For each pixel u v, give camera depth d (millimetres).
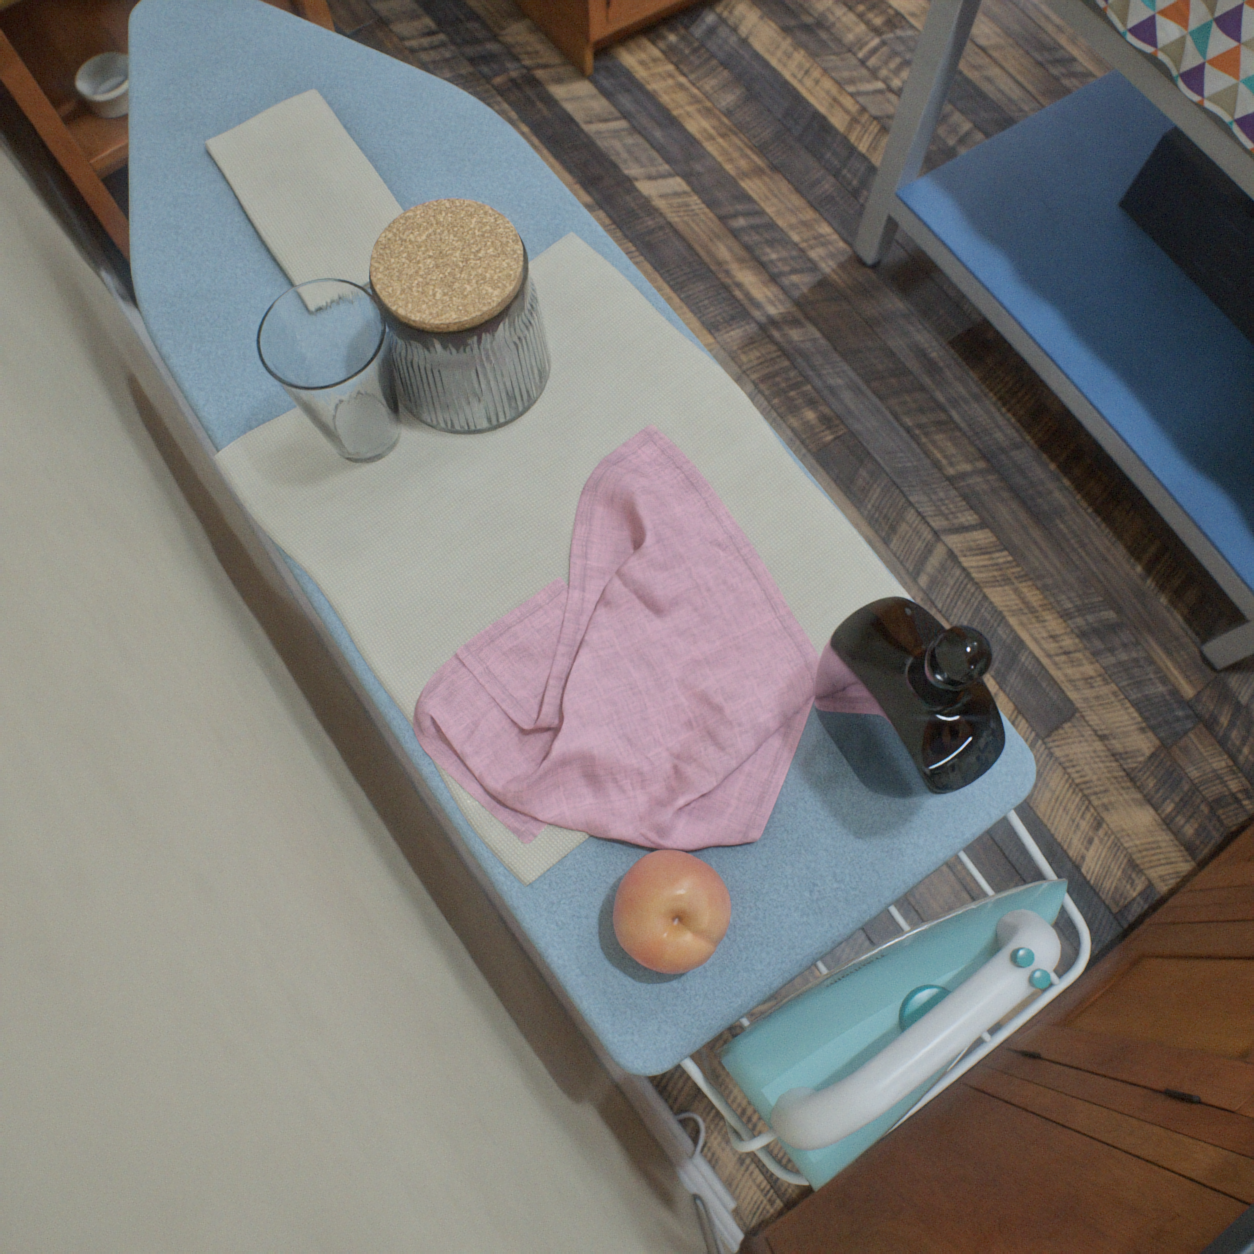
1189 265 1630
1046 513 1772
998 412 1829
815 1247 1182
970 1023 594
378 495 823
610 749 740
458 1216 404
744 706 758
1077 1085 1116
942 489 1784
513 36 2085
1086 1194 882
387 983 562
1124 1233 784
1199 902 1377
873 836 748
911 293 1900
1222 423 1566
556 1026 1167
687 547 805
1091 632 1710
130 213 909
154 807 389
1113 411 1569
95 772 352
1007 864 1598
